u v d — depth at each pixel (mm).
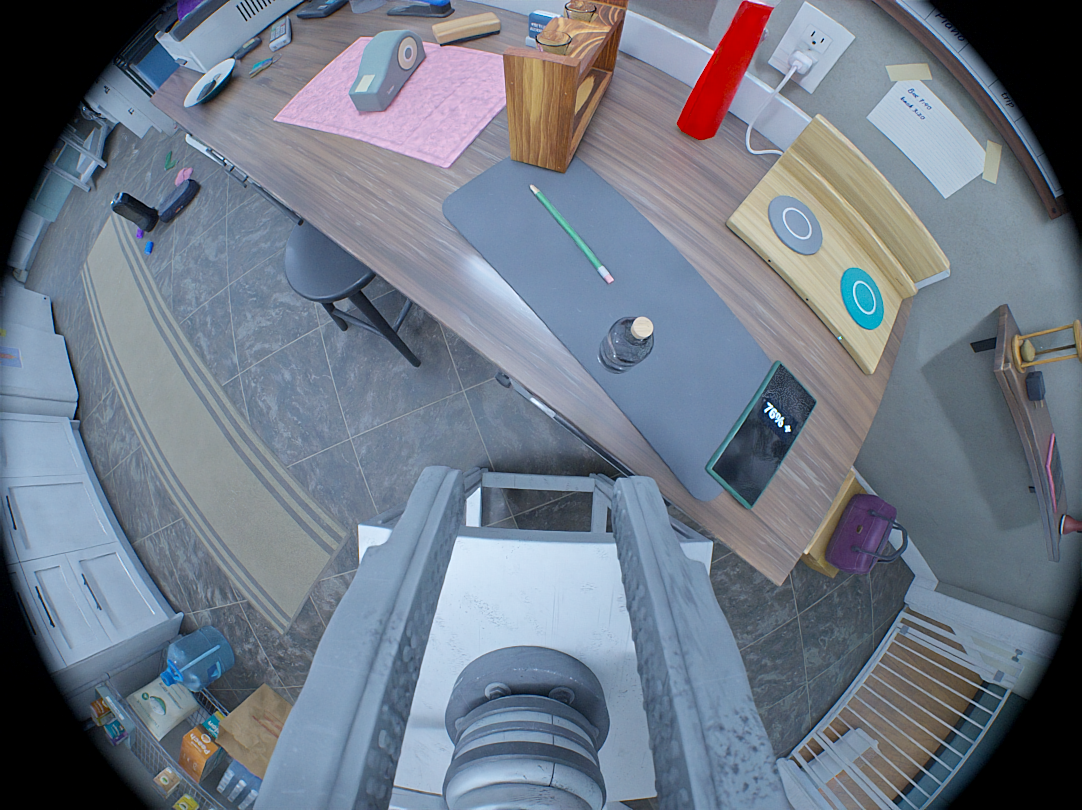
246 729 771
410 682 54
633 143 385
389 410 1118
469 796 177
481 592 355
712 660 50
